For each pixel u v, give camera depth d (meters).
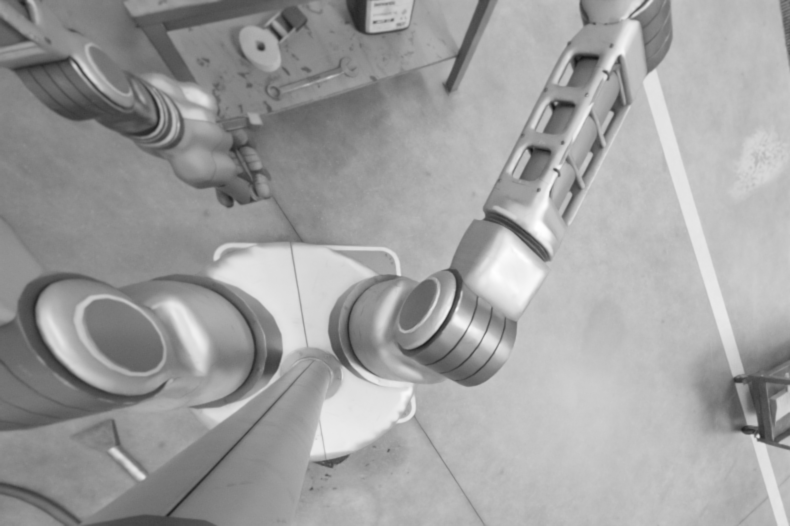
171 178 1.389
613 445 2.357
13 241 0.358
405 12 1.338
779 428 2.669
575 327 2.134
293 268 0.626
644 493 2.516
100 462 1.425
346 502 1.783
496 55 1.764
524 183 0.519
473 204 1.818
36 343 0.350
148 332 0.432
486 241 0.508
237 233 1.482
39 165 1.271
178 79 0.974
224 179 0.713
